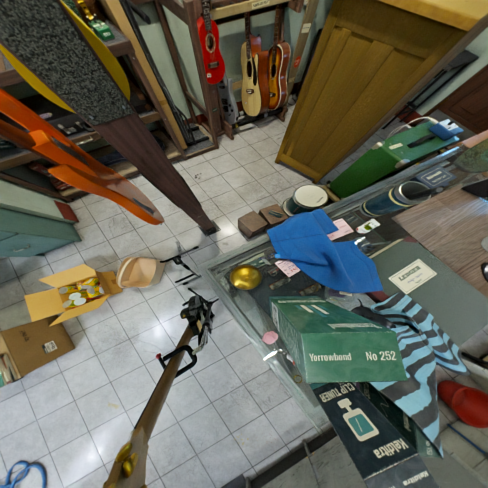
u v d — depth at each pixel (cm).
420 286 29.3
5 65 61.7
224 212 132.2
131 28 68.7
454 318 27.9
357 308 29.7
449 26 47.9
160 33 91.4
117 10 63.6
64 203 128.6
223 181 140.2
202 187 138.3
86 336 106.7
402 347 24.3
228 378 101.3
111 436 93.0
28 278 116.2
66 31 17.2
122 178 52.7
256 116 144.7
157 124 135.2
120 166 131.4
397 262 30.4
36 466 88.0
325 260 31.7
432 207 36.2
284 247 32.6
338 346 14.7
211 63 93.3
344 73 69.8
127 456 17.4
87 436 92.9
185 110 137.6
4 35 15.9
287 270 32.1
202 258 121.7
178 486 87.7
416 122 155.2
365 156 73.2
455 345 26.6
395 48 56.9
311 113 91.9
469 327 27.5
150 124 135.7
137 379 100.6
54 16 16.2
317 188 94.3
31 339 90.8
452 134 63.5
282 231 33.9
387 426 18.5
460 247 33.8
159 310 111.5
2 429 93.2
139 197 54.2
